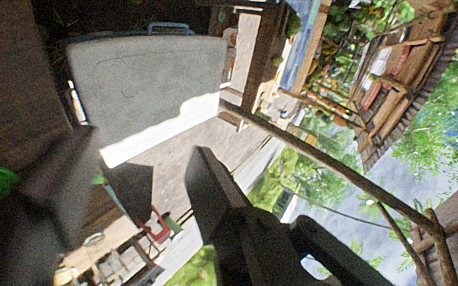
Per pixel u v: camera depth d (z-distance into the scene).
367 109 2.344
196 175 0.061
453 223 0.376
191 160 0.069
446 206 0.506
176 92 0.536
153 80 0.436
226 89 1.632
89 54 0.259
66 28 0.506
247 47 1.894
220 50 0.595
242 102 1.184
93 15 0.575
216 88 0.713
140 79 0.399
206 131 2.170
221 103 1.152
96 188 0.230
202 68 0.574
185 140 1.882
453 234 0.362
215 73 0.651
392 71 1.730
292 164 17.968
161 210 2.232
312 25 1.629
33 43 0.086
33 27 0.079
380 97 2.008
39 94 0.111
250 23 1.664
